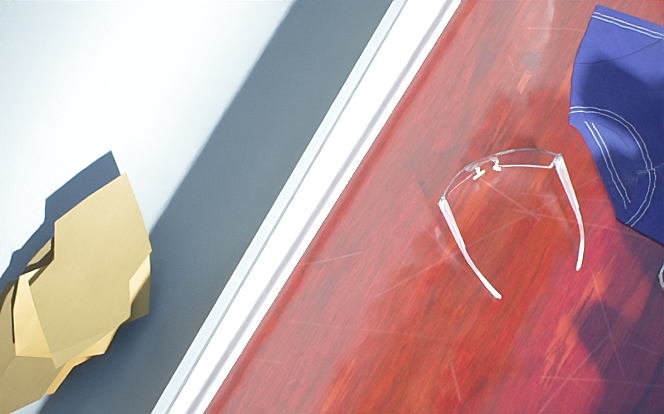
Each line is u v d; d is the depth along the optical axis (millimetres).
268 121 428
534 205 1607
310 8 452
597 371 1517
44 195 416
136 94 436
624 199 1609
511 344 1531
